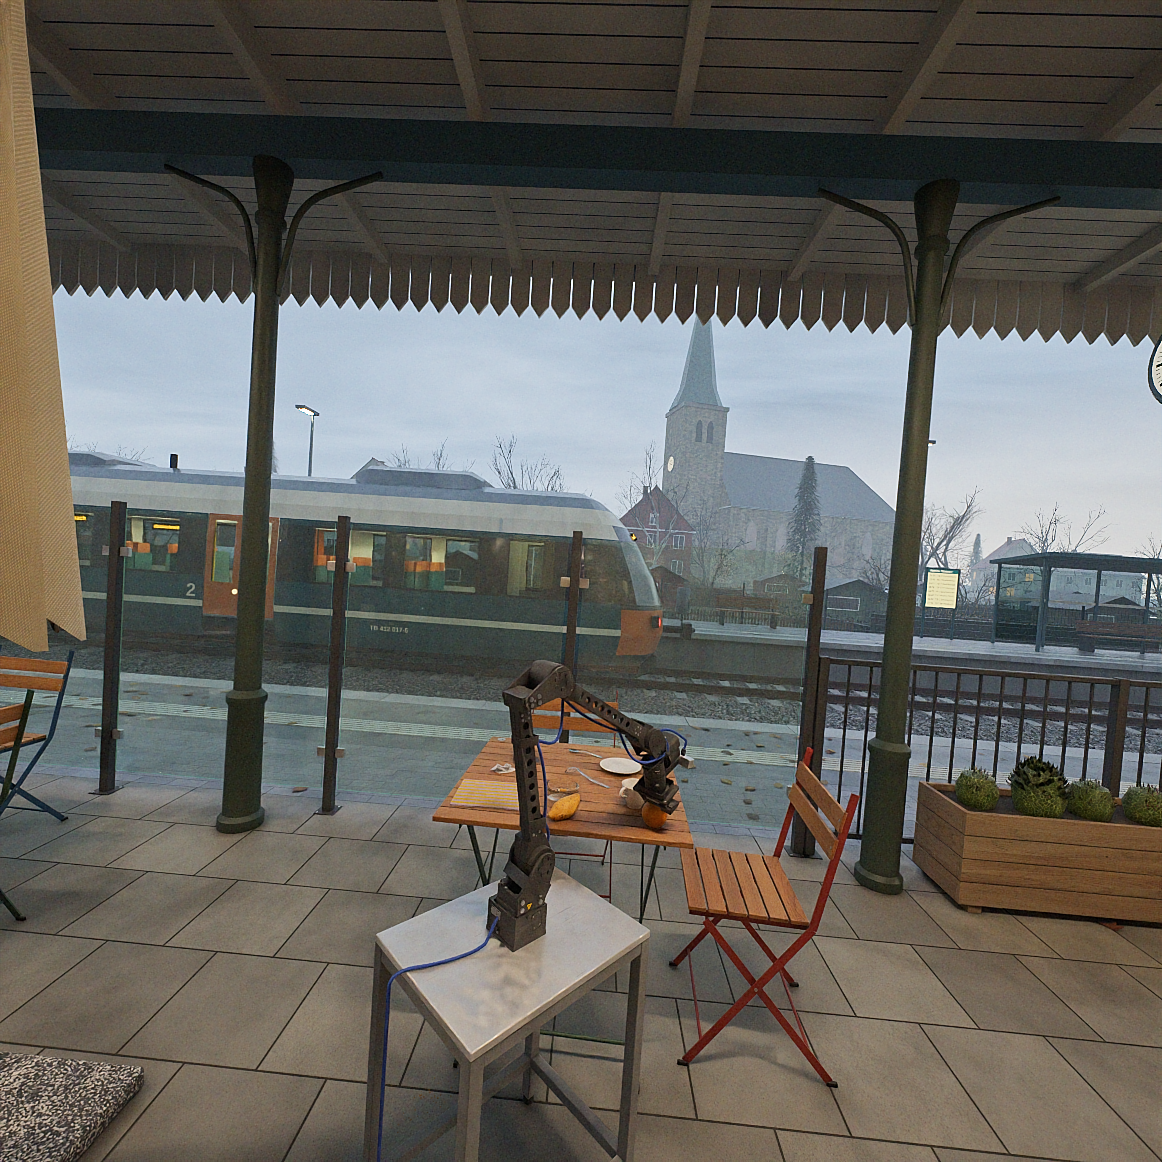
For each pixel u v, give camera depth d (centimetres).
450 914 119.1
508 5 215.7
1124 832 236.4
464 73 231.2
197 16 228.5
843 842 150.7
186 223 366.2
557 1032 156.5
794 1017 177.0
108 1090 133.6
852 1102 149.3
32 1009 160.9
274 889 224.7
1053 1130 145.2
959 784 258.9
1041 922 237.8
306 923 205.7
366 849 259.6
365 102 264.0
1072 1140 142.9
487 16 220.4
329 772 292.9
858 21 212.6
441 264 382.0
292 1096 140.6
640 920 172.0
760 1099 148.3
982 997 191.3
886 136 245.8
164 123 260.9
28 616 110.1
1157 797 245.0
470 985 99.7
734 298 373.4
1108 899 237.5
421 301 383.4
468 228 351.1
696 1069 156.0
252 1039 156.0
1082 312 363.2
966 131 256.9
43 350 116.4
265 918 206.9
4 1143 120.6
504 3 215.1
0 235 107.5
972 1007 186.4
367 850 258.8
